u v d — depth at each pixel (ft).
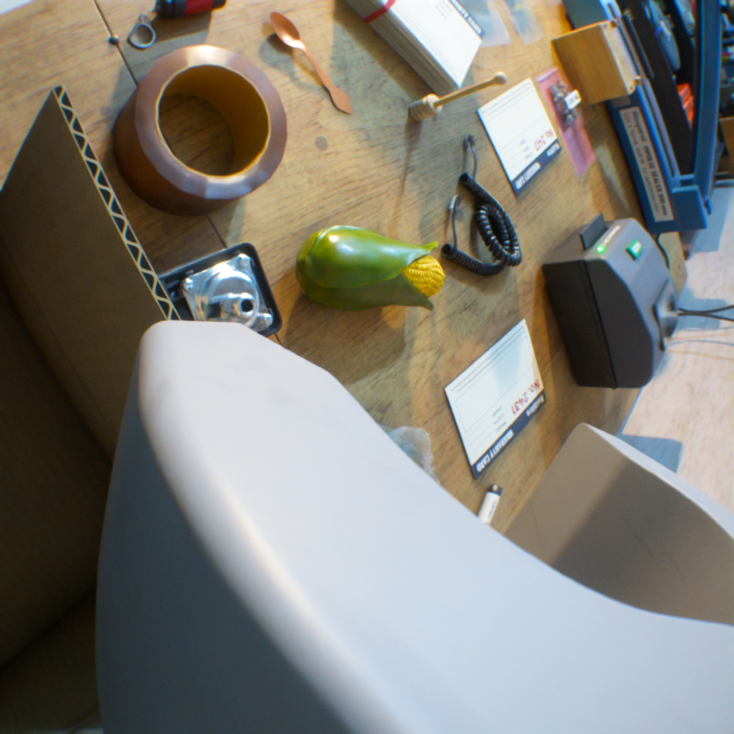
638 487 0.302
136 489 0.169
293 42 1.327
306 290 1.272
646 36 2.983
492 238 1.761
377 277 1.273
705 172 2.465
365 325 1.509
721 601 0.212
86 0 0.961
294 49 1.342
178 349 0.222
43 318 0.673
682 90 3.629
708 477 2.070
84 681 0.741
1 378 0.901
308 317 1.390
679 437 2.377
